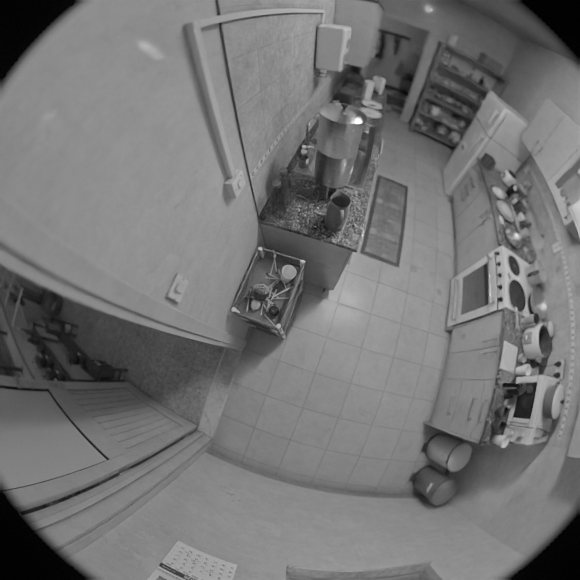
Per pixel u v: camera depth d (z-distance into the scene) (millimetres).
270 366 1839
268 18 378
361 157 1566
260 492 1159
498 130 1258
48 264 209
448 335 1923
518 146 1234
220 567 338
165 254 587
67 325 1759
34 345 994
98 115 197
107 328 1883
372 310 2009
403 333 1938
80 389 970
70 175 206
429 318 1983
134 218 418
